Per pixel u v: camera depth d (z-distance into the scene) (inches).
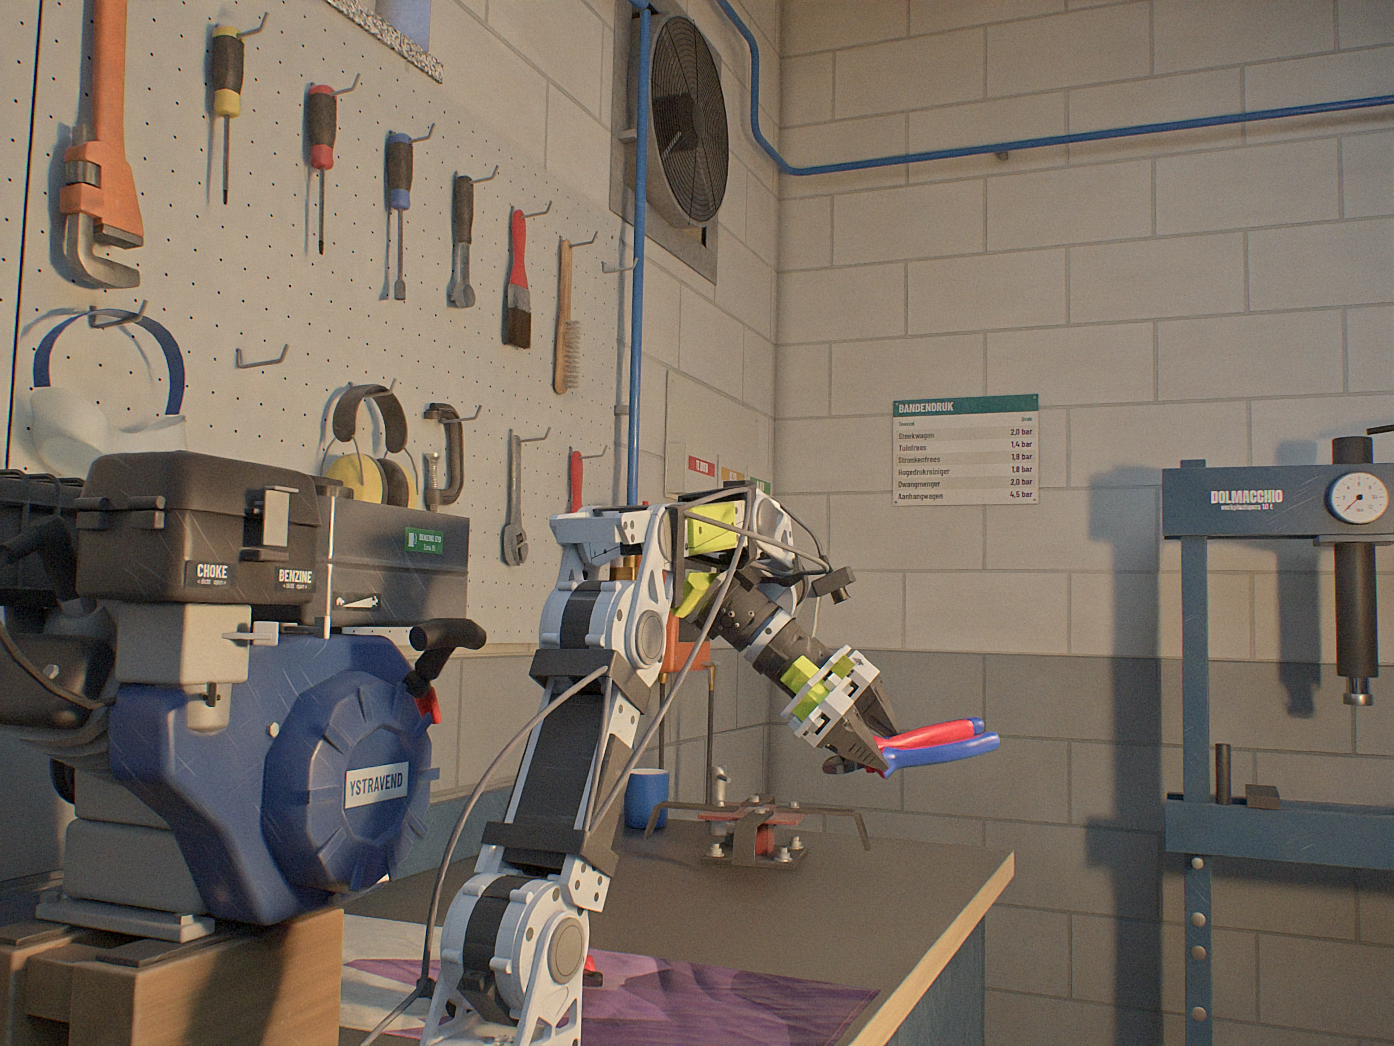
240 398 54.92
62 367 46.27
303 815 33.09
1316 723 105.46
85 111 47.34
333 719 34.09
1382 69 107.92
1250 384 109.87
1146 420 113.05
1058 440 115.95
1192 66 114.20
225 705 31.78
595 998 45.61
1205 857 96.16
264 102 56.53
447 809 69.63
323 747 33.65
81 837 35.75
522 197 78.23
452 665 71.80
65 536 31.68
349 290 62.10
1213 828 94.91
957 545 118.77
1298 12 111.02
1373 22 108.53
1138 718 111.06
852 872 70.04
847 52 127.68
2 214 43.98
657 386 99.60
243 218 55.21
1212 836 94.89
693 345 106.83
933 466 120.21
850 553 122.84
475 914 30.97
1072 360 116.10
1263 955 105.45
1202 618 97.78
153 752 30.44
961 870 71.28
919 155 121.27
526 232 78.65
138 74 49.75
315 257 59.72
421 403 67.77
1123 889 110.27
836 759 43.51
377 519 38.61
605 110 91.36
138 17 49.77
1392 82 107.52
